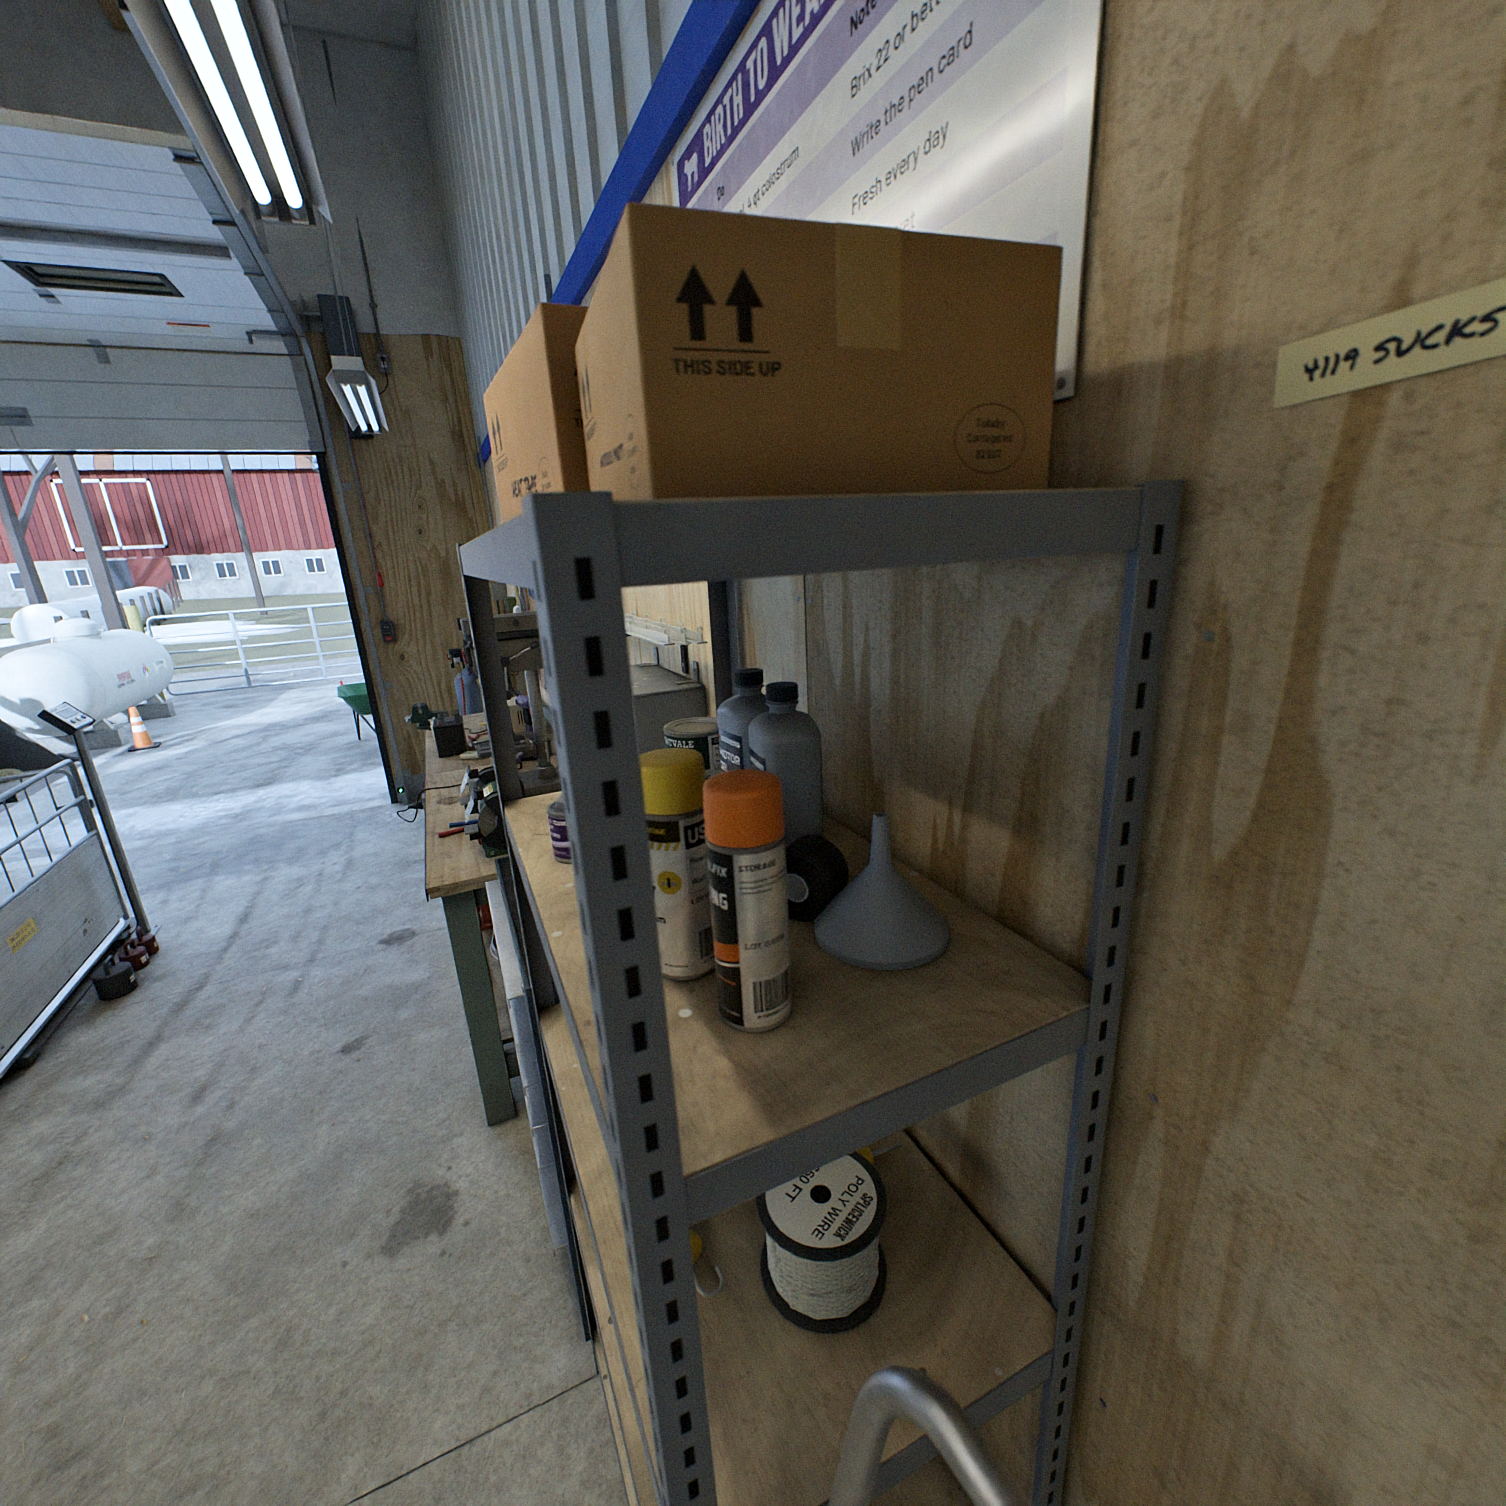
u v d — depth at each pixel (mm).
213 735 8059
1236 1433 594
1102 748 602
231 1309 1737
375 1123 2294
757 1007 582
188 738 7979
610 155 1484
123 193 2588
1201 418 482
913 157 680
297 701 9894
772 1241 770
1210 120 447
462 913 2049
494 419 925
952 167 638
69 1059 2687
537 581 341
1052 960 666
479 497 5136
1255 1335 562
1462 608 376
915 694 830
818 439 445
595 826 368
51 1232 1972
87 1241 1938
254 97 1100
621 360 446
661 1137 437
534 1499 1355
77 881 3248
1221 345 463
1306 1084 493
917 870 888
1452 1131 420
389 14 4070
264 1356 1629
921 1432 661
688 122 1123
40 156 2337
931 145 657
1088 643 597
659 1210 450
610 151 1480
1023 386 484
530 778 2729
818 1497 620
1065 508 453
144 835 5011
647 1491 955
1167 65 465
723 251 398
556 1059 1180
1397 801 417
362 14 4059
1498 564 361
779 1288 779
